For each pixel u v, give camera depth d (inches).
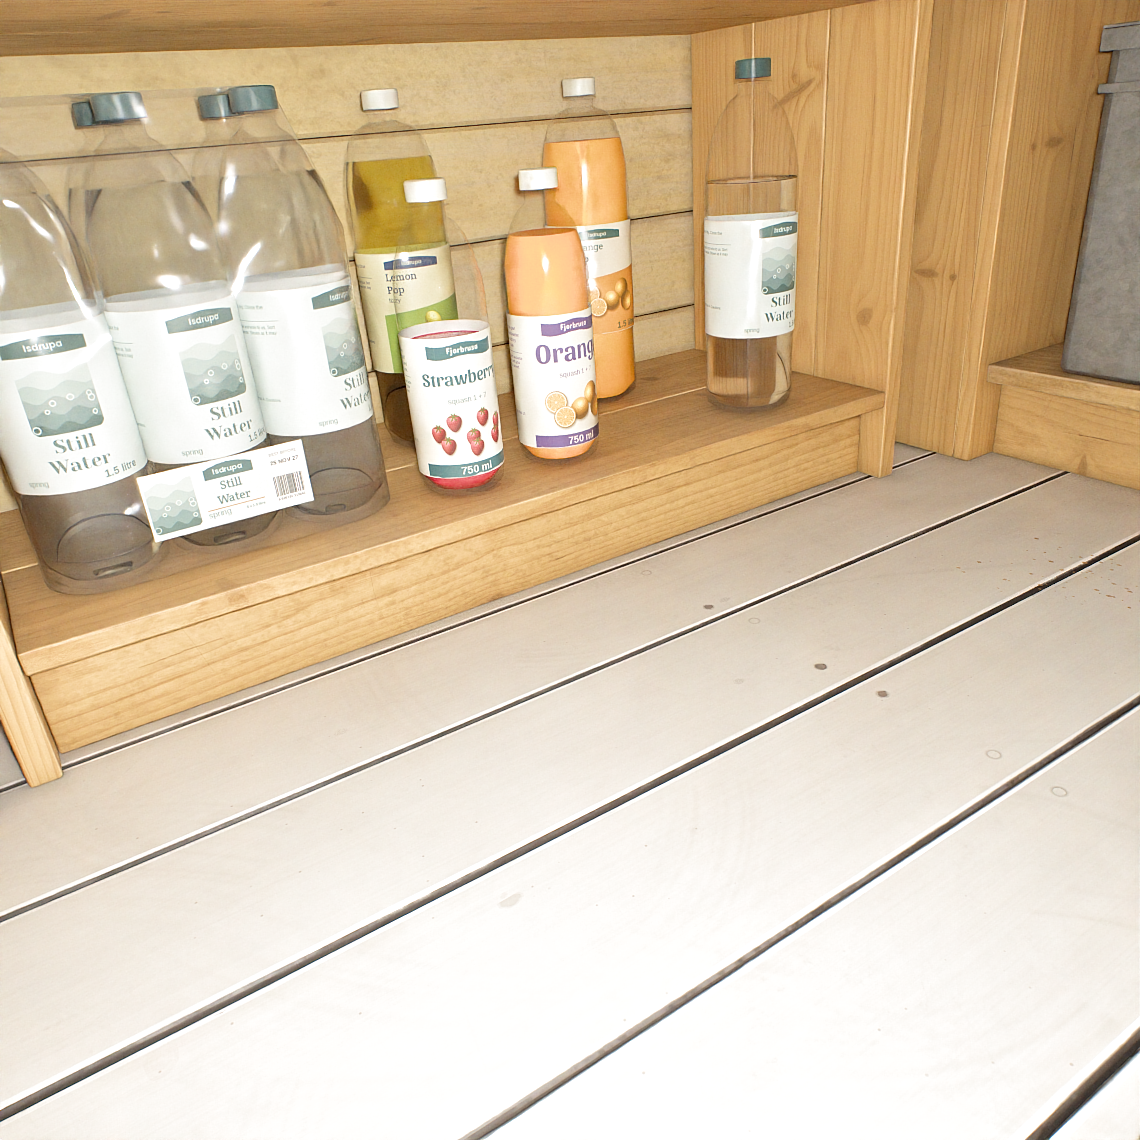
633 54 40.78
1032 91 35.35
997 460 41.30
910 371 42.52
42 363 23.41
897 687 26.10
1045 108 36.11
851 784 22.56
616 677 27.61
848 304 38.87
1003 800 21.66
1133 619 28.43
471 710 26.61
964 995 17.08
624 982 17.89
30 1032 17.84
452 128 37.66
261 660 28.47
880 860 20.25
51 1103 16.47
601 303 37.72
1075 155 38.15
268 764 25.00
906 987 17.32
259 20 25.33
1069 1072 15.61
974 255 38.13
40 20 22.17
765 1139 14.97
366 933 19.67
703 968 18.04
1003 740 23.65
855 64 35.16
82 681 25.71
